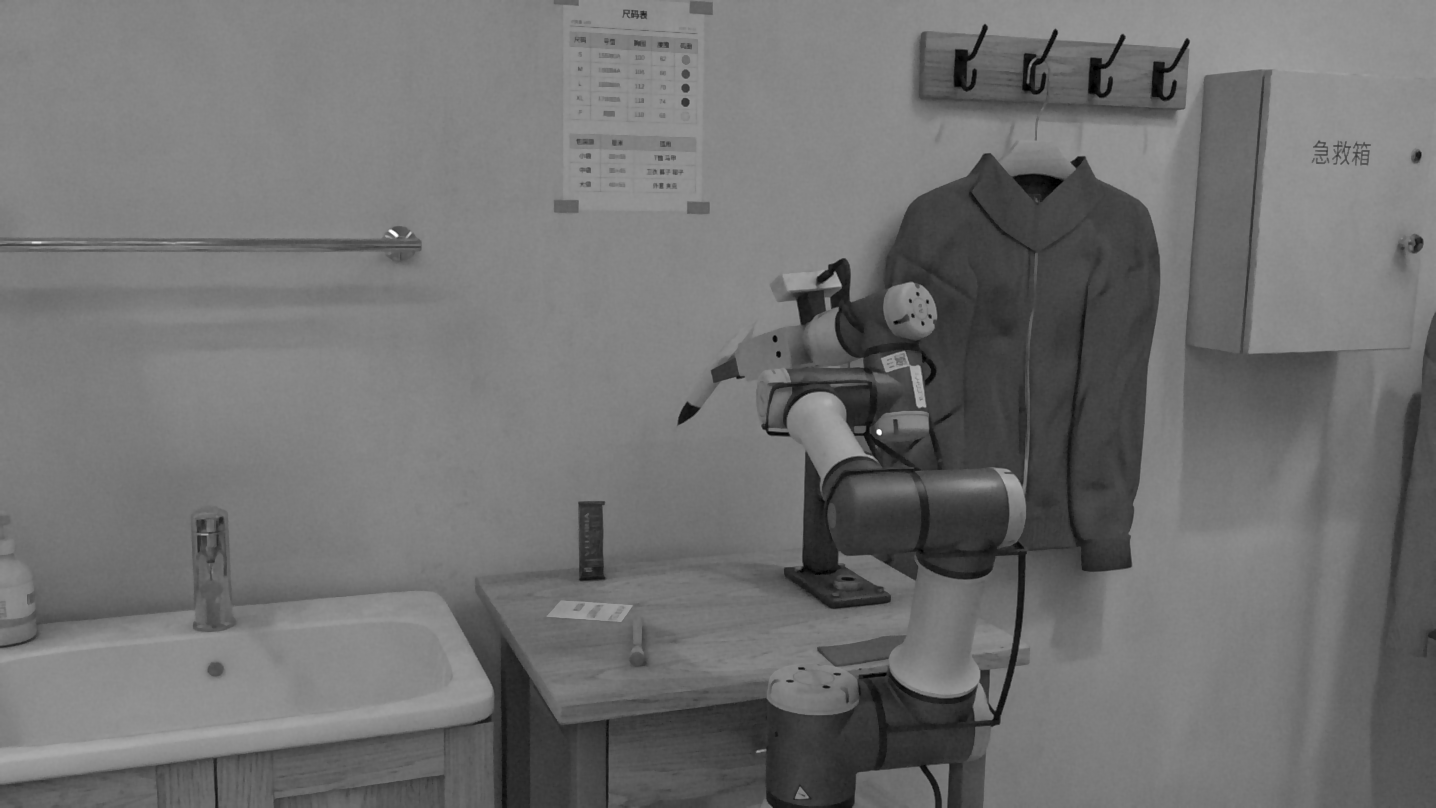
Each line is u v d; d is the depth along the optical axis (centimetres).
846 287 143.5
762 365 149.9
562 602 175.5
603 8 183.3
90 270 165.4
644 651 157.7
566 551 193.6
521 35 179.9
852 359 145.7
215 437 173.7
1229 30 221.5
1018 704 227.2
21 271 162.7
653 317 192.9
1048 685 228.9
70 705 158.7
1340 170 215.1
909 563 206.3
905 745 126.9
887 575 190.9
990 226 203.6
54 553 168.9
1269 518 241.1
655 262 191.7
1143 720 237.7
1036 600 225.2
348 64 172.6
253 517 177.0
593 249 188.1
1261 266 212.3
